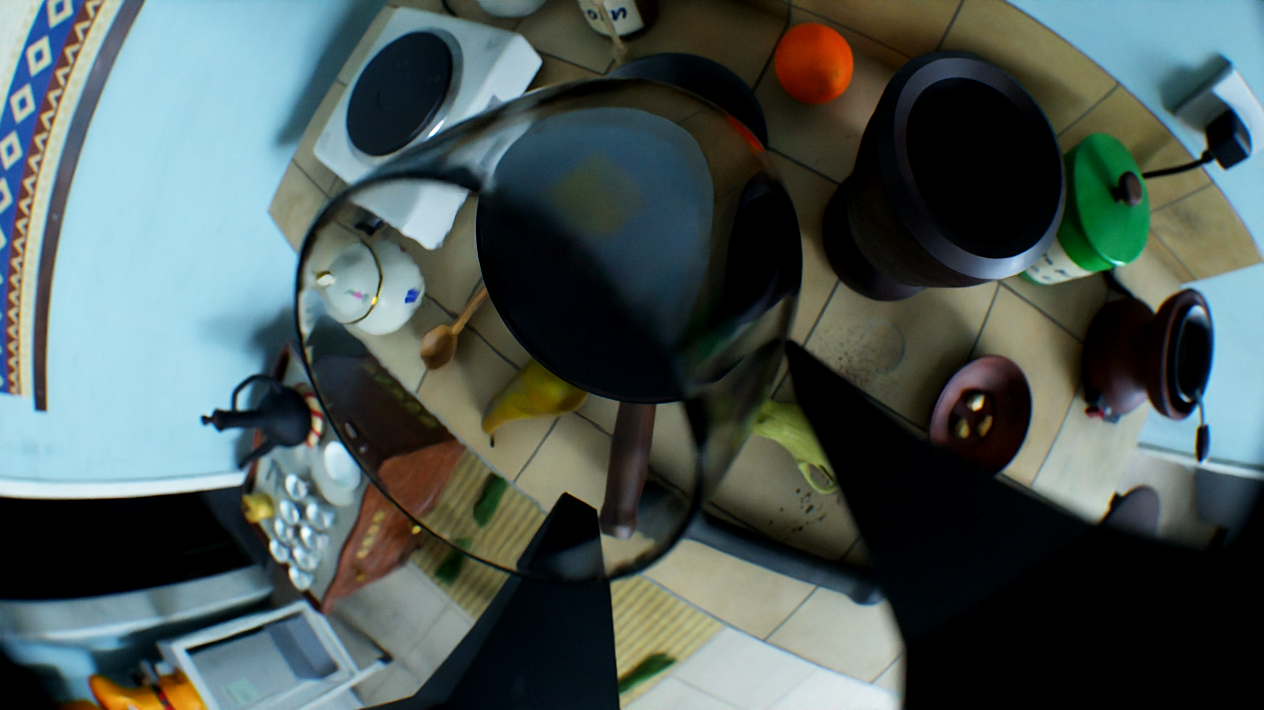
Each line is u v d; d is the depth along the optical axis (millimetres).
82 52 356
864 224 234
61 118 363
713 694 771
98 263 514
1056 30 183
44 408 390
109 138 471
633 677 847
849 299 341
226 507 1545
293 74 775
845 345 334
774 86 404
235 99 685
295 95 803
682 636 858
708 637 838
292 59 756
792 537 306
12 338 320
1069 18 164
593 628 69
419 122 431
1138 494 285
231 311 865
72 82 361
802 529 305
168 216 643
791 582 293
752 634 287
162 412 732
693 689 794
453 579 1091
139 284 617
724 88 397
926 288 318
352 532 730
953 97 196
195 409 830
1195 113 92
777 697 707
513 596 67
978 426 263
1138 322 178
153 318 668
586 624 69
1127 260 155
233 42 625
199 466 874
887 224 196
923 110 215
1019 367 246
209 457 904
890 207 184
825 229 346
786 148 388
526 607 66
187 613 842
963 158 232
